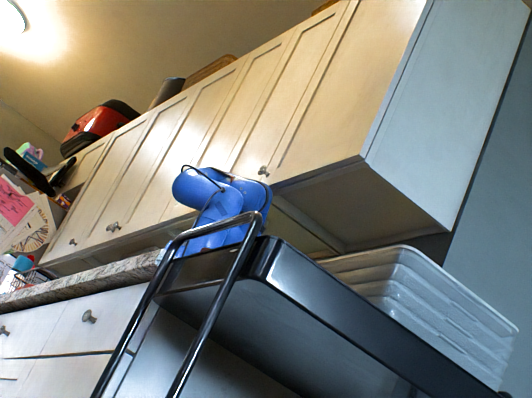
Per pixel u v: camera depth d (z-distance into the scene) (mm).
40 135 6049
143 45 4674
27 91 5677
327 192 2447
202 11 4219
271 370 1841
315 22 3006
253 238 1507
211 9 4178
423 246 2360
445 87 2378
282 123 2698
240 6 4070
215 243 2121
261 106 2934
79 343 2031
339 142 2327
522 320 2353
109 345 1873
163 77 4861
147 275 1921
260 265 1467
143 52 4731
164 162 3455
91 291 2194
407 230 2440
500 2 2559
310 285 1498
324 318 1501
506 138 2443
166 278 1743
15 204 4052
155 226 3094
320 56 2779
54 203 4178
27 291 2533
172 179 3250
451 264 2256
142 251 3374
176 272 1720
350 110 2390
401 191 2234
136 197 3445
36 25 4945
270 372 1855
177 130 3542
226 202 2155
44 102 5708
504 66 2515
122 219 3421
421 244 2373
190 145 3320
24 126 6002
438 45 2394
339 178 2358
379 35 2533
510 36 2553
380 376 1606
